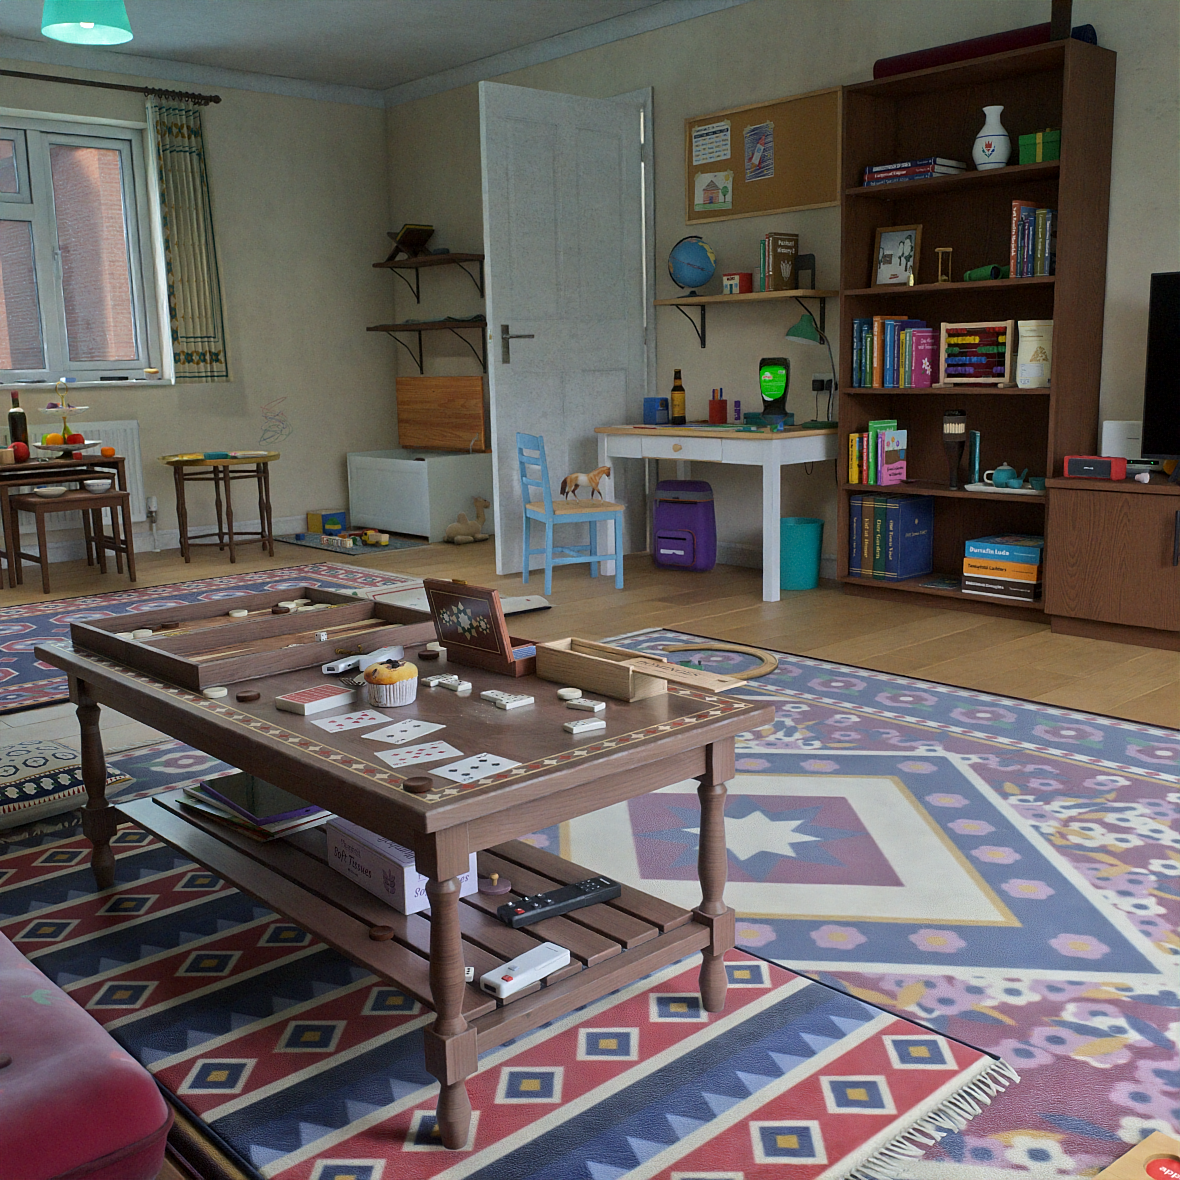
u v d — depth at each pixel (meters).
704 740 1.569
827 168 4.879
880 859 2.251
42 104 5.797
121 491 5.429
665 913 1.709
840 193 4.844
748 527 5.443
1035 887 2.119
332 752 1.501
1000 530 4.527
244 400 6.637
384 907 1.749
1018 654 3.778
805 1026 1.684
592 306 5.516
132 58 6.000
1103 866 2.198
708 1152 1.423
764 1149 1.425
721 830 1.680
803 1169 1.388
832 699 3.303
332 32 5.659
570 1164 1.407
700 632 4.184
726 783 2.671
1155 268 4.023
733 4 5.109
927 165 4.274
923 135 4.537
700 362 5.517
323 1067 1.615
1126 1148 1.424
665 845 2.341
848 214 4.497
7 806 2.453
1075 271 3.988
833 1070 1.579
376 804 1.360
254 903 2.114
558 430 5.470
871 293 4.452
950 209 4.498
